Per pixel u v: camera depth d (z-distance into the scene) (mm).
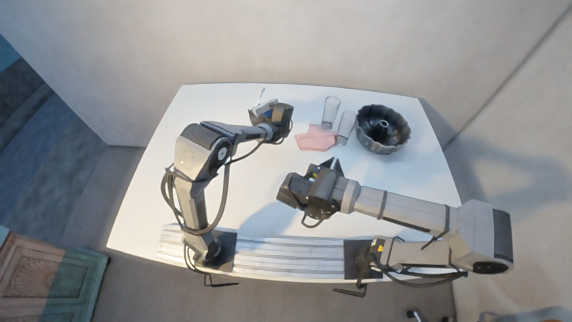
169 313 1163
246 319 1176
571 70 522
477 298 959
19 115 2556
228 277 1334
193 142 318
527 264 694
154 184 752
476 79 945
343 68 1072
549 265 583
